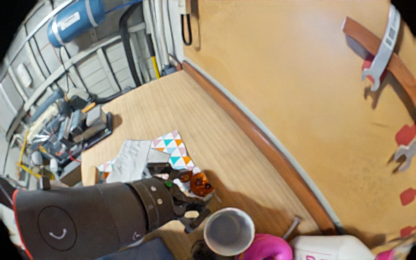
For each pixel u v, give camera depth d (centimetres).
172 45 58.8
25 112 44.1
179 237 24.3
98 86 108.4
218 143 36.8
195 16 28.5
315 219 24.1
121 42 92.8
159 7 37.1
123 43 85.9
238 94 32.7
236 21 19.8
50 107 58.0
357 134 11.5
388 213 6.2
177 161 33.5
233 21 20.4
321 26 9.1
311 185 25.0
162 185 17.1
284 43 15.4
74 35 41.9
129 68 108.6
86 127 32.2
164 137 37.2
